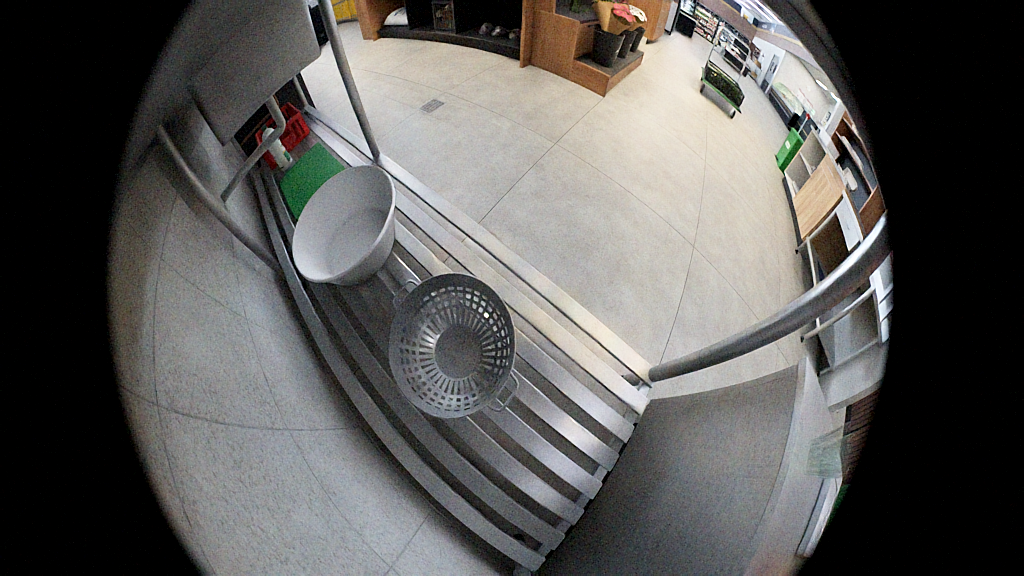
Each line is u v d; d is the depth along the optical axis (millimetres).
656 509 301
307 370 543
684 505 245
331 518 232
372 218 728
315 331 585
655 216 996
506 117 1252
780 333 177
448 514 525
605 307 829
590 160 1121
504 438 671
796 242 1018
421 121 1253
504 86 1411
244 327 359
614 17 948
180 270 178
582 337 790
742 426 230
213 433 126
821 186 610
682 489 278
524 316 612
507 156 1115
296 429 332
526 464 638
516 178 1057
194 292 212
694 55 2876
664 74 1839
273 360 410
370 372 551
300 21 315
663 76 1801
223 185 548
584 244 928
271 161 855
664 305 829
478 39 1603
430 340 566
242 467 145
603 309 827
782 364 671
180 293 163
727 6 4772
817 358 616
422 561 293
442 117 1261
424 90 1417
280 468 219
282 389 375
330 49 2452
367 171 652
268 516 128
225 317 298
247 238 512
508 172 1072
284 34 301
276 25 258
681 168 1156
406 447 485
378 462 509
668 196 1053
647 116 1361
